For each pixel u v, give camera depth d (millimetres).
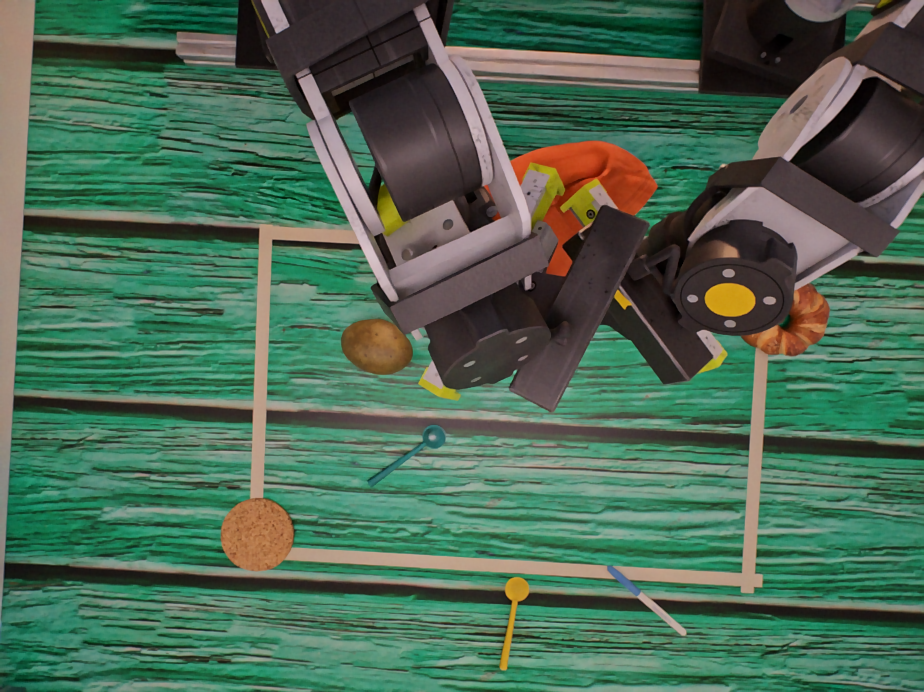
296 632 652
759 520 652
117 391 652
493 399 652
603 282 272
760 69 605
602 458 652
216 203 652
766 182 248
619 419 652
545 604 652
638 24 652
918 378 652
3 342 633
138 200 652
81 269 652
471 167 199
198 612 652
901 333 652
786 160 245
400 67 232
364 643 652
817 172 268
